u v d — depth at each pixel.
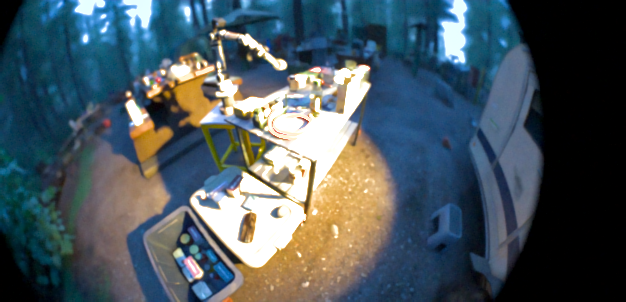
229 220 0.814
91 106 2.830
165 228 0.801
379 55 5.939
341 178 1.322
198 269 0.684
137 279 0.647
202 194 0.910
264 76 4.379
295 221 0.760
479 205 0.488
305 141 0.677
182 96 1.849
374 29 6.698
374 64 3.535
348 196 1.159
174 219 0.846
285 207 0.819
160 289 0.632
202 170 1.623
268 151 1.232
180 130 1.994
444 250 0.453
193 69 1.882
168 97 1.709
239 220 0.810
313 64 3.570
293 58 6.664
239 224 0.790
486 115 0.429
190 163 1.732
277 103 0.844
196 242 0.921
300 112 0.889
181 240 0.842
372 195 1.116
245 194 0.952
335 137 1.361
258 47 0.831
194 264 0.709
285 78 3.990
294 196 0.950
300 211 0.805
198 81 1.938
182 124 1.988
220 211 0.865
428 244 0.589
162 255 0.712
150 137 1.689
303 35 5.898
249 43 0.818
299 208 0.823
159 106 3.227
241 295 0.668
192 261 0.724
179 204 1.281
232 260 0.873
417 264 0.529
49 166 1.242
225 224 0.794
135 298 0.502
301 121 0.810
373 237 0.836
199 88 1.989
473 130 0.895
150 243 0.706
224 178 1.075
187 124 2.047
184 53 8.289
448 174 0.975
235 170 1.115
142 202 1.294
